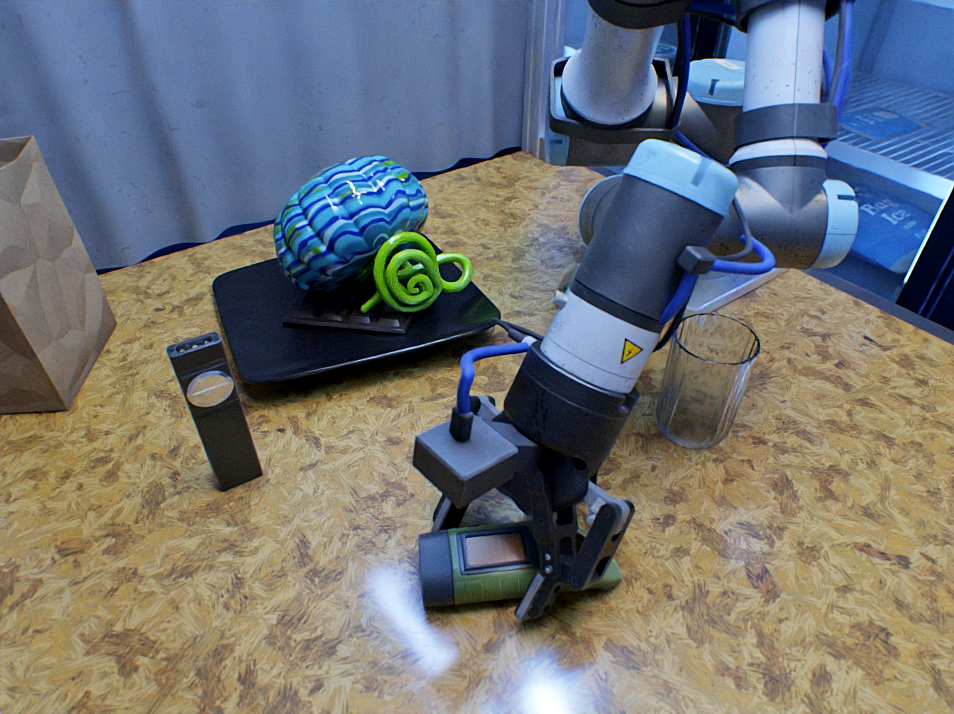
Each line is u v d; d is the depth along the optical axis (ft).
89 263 2.076
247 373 1.914
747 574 1.517
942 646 1.386
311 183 2.008
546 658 1.363
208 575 1.510
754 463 1.779
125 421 1.894
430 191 3.073
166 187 2.538
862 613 1.443
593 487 1.317
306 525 1.617
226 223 2.775
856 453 1.808
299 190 2.037
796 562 1.542
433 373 2.063
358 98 2.782
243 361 1.978
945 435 1.863
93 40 2.163
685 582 1.500
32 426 1.877
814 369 2.085
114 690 1.310
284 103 2.691
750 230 1.434
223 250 2.646
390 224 2.050
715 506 1.667
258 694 1.305
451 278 2.406
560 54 3.110
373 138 2.958
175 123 2.394
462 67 3.092
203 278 2.485
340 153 2.866
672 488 1.711
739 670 1.345
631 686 1.319
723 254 1.472
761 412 1.932
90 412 1.922
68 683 1.320
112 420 1.897
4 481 1.721
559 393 1.246
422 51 2.889
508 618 1.431
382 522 1.625
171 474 1.742
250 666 1.348
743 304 2.364
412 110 3.051
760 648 1.381
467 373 1.101
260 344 2.103
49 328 1.854
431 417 1.911
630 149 2.153
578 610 1.446
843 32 1.402
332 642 1.388
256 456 1.691
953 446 1.830
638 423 1.895
